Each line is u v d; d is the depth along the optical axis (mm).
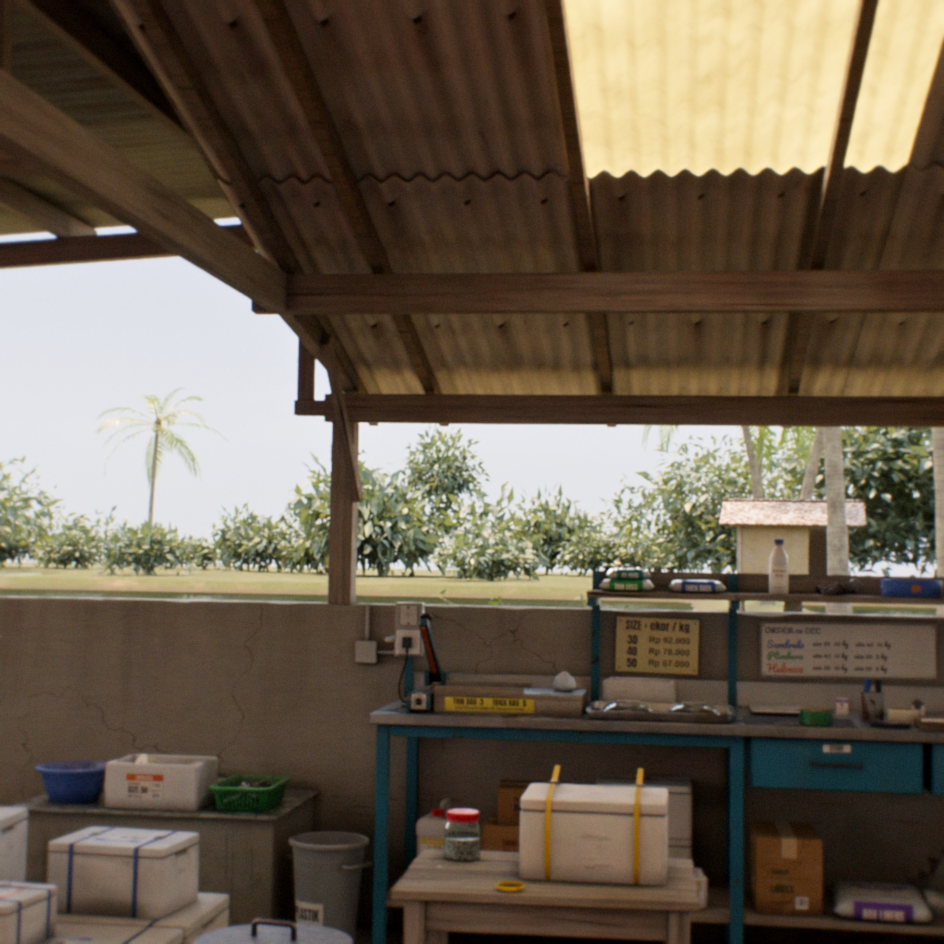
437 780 5685
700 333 5389
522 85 3927
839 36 3696
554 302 4734
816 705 5482
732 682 5495
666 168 4328
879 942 5446
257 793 5274
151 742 5840
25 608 5940
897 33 3647
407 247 4825
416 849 5622
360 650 5708
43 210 5825
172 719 5834
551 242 4748
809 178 4300
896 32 3641
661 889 3368
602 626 5635
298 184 4502
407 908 3326
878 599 5165
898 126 4053
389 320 5378
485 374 5879
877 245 4677
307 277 4847
